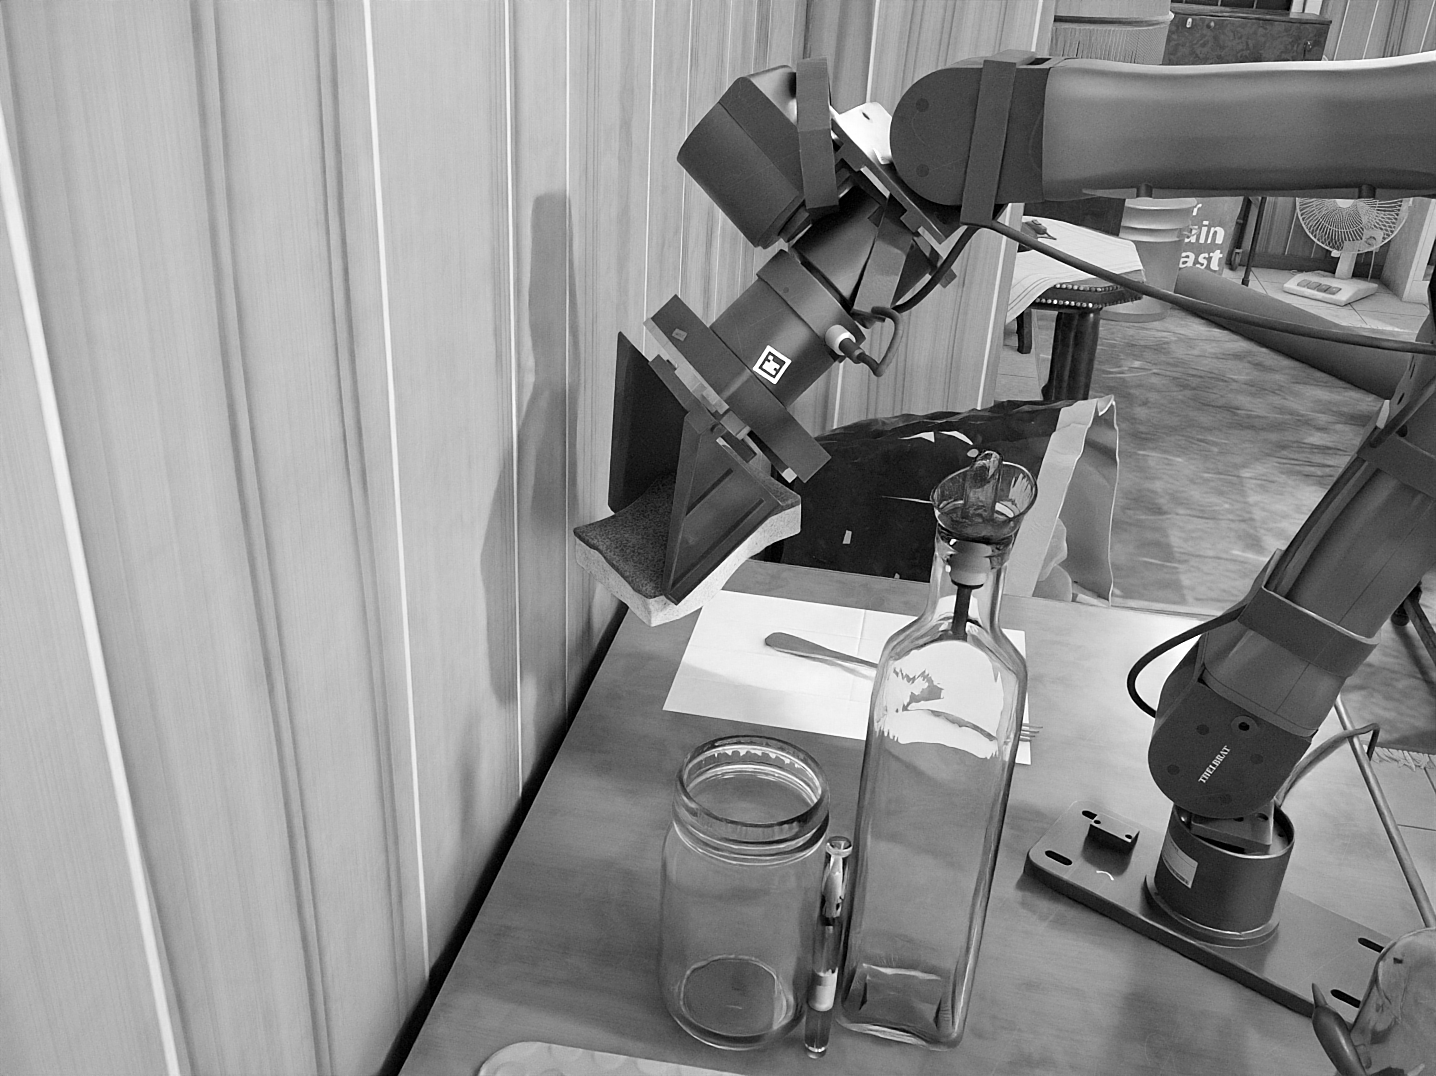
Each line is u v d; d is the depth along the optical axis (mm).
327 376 473
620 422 696
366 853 569
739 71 1256
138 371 359
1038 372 4240
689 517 635
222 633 422
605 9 769
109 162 335
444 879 681
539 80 666
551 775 802
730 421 615
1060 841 755
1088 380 2599
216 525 410
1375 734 929
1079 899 725
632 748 830
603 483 919
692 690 892
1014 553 1558
